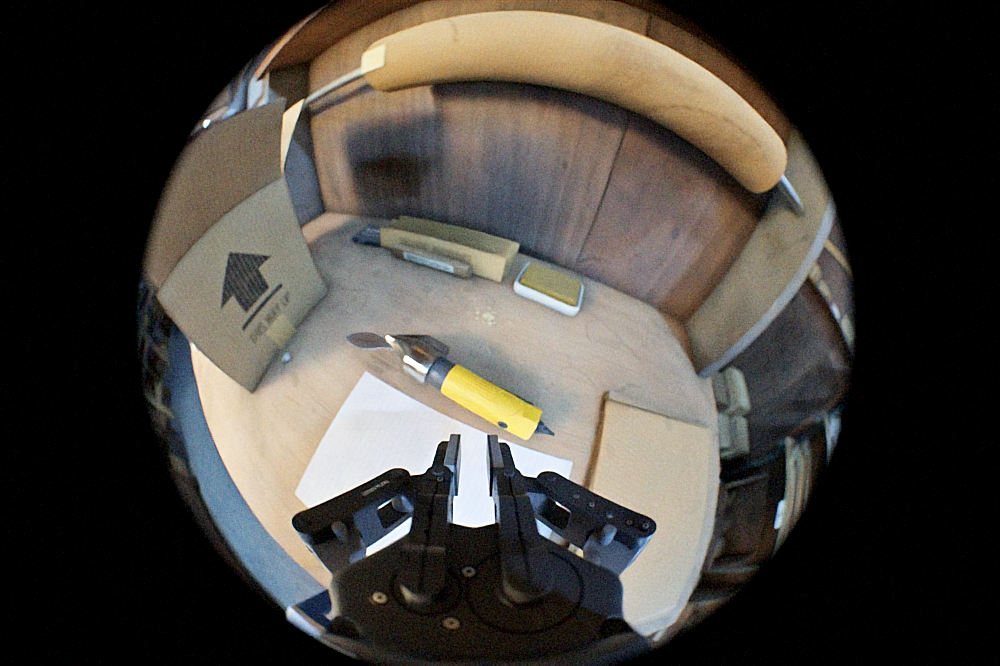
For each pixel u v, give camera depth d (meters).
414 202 0.468
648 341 0.361
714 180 0.185
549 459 0.220
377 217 0.540
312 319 0.294
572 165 0.301
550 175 0.330
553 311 0.374
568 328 0.353
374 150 0.373
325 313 0.307
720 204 0.206
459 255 0.387
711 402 0.280
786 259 0.103
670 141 0.187
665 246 0.327
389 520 0.060
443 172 0.389
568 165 0.304
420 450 0.210
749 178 0.089
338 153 0.390
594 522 0.051
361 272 0.381
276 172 0.132
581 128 0.244
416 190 0.440
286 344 0.254
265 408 0.181
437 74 0.149
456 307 0.351
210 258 0.082
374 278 0.374
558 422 0.252
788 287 0.106
